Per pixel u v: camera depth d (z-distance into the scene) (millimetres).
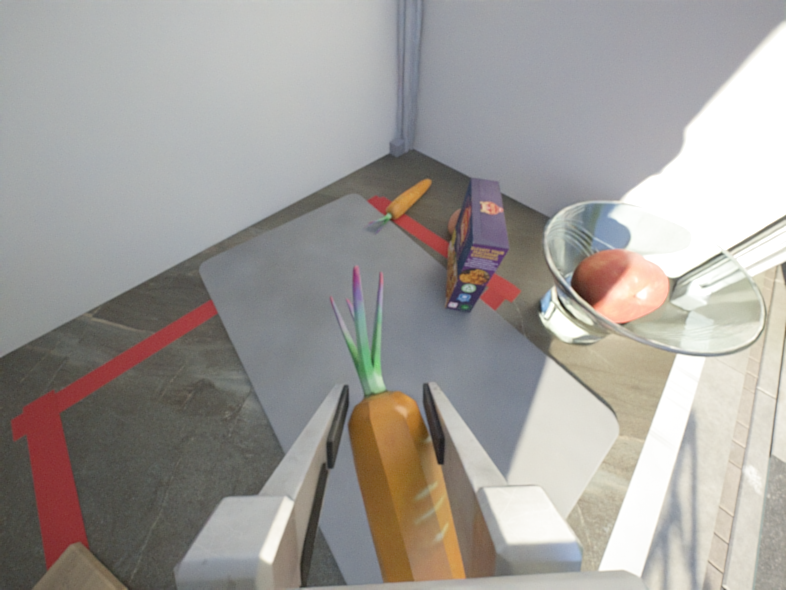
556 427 276
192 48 280
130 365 314
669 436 278
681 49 266
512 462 258
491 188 308
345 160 520
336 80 412
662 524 867
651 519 240
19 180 250
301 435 68
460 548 59
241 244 425
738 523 873
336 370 309
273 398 290
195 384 303
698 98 277
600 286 260
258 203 442
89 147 270
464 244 291
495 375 307
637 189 360
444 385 300
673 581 792
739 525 871
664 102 295
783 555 829
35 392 296
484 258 261
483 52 391
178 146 321
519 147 438
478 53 397
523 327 347
